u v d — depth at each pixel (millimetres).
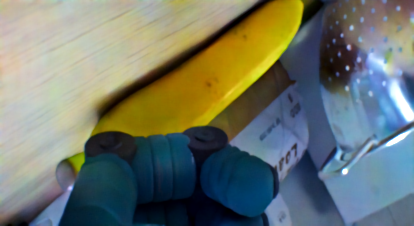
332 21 438
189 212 150
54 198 416
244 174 132
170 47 211
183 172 138
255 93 532
